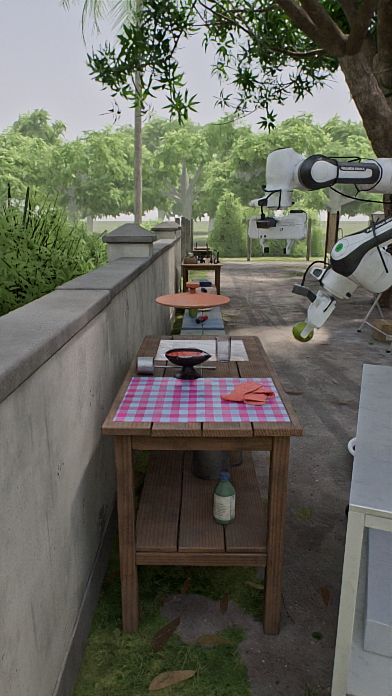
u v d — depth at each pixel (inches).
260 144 758.56
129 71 400.84
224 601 67.72
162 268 182.13
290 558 76.66
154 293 150.91
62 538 51.06
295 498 93.25
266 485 97.82
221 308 294.25
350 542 41.38
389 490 42.64
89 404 63.25
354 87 226.12
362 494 42.02
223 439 55.88
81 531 59.29
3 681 35.80
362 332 231.43
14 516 37.78
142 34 390.59
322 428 124.62
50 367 46.68
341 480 99.67
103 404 72.43
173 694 54.66
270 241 715.28
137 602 62.37
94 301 63.80
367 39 279.46
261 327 241.99
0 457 35.07
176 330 235.36
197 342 90.51
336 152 863.35
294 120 1184.71
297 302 315.90
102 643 61.24
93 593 64.87
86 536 61.93
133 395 63.24
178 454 83.80
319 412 134.98
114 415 56.86
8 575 36.64
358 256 43.63
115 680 55.69
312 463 106.65
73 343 55.11
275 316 269.83
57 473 49.15
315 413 134.28
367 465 46.99
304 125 793.67
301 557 76.89
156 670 57.39
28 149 867.01
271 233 61.53
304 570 74.03
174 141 936.95
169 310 226.60
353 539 41.21
